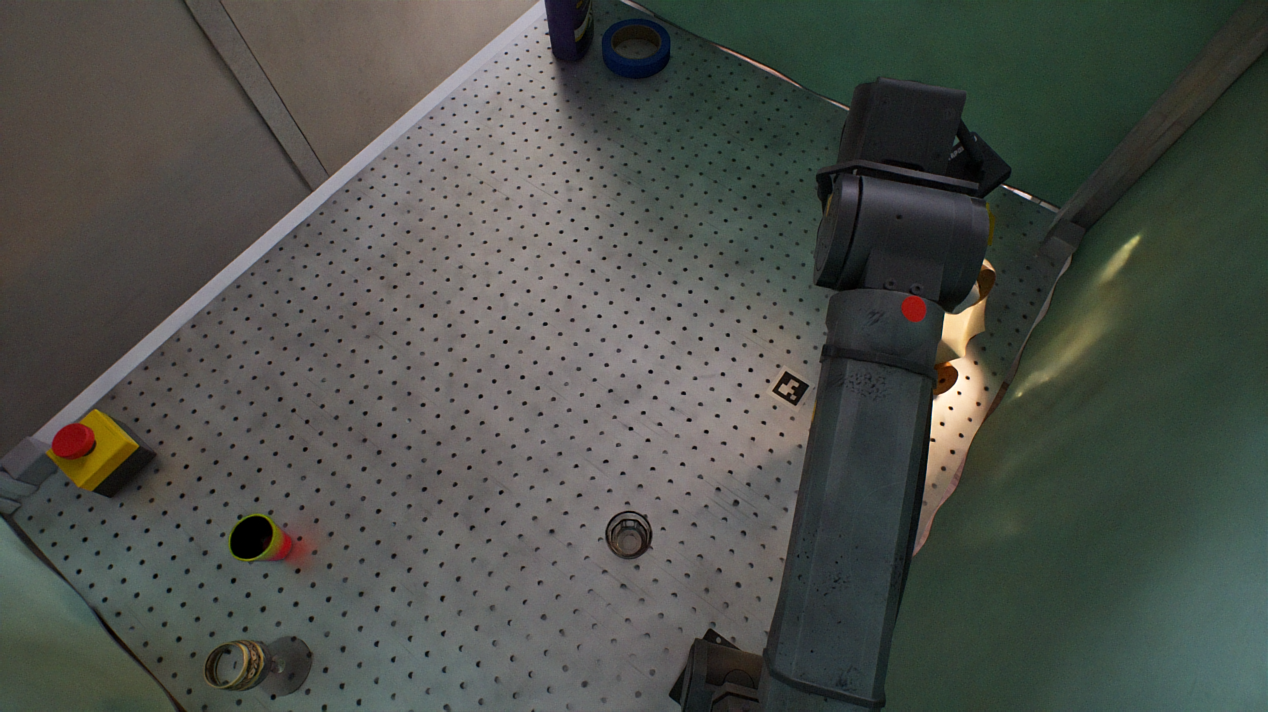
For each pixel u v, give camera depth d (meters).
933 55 0.880
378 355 0.854
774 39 1.026
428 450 0.798
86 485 0.734
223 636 0.708
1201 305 0.447
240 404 0.826
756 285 0.895
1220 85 0.670
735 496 0.770
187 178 1.132
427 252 0.923
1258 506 0.280
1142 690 0.274
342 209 0.957
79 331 1.123
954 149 0.419
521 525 0.758
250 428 0.814
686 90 1.055
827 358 0.323
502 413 0.818
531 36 1.113
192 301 0.896
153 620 0.715
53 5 0.849
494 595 0.725
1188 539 0.312
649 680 0.687
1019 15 0.781
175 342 0.865
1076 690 0.316
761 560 0.738
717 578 0.730
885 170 0.350
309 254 0.924
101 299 1.124
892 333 0.304
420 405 0.823
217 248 1.257
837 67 0.988
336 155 1.363
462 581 0.731
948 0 0.815
